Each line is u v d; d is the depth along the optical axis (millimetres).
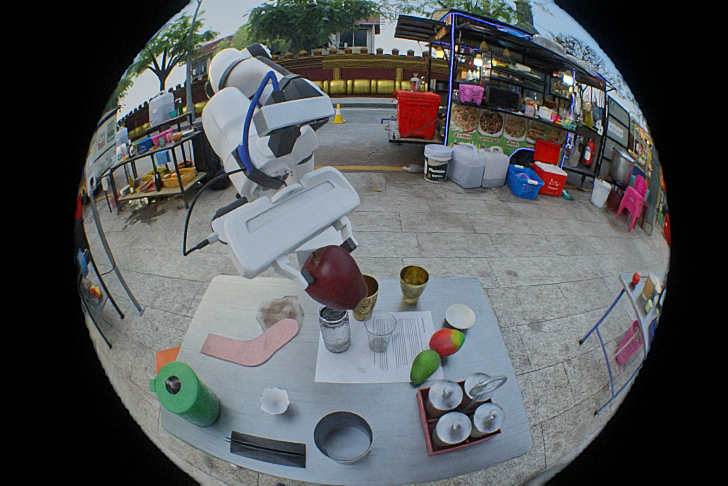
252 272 256
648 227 2068
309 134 302
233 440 345
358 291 331
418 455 377
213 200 2394
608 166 2592
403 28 2549
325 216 334
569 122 2218
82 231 608
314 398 485
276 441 383
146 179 2614
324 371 543
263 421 421
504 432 392
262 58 390
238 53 424
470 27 1795
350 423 406
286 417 439
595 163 2702
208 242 249
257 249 265
